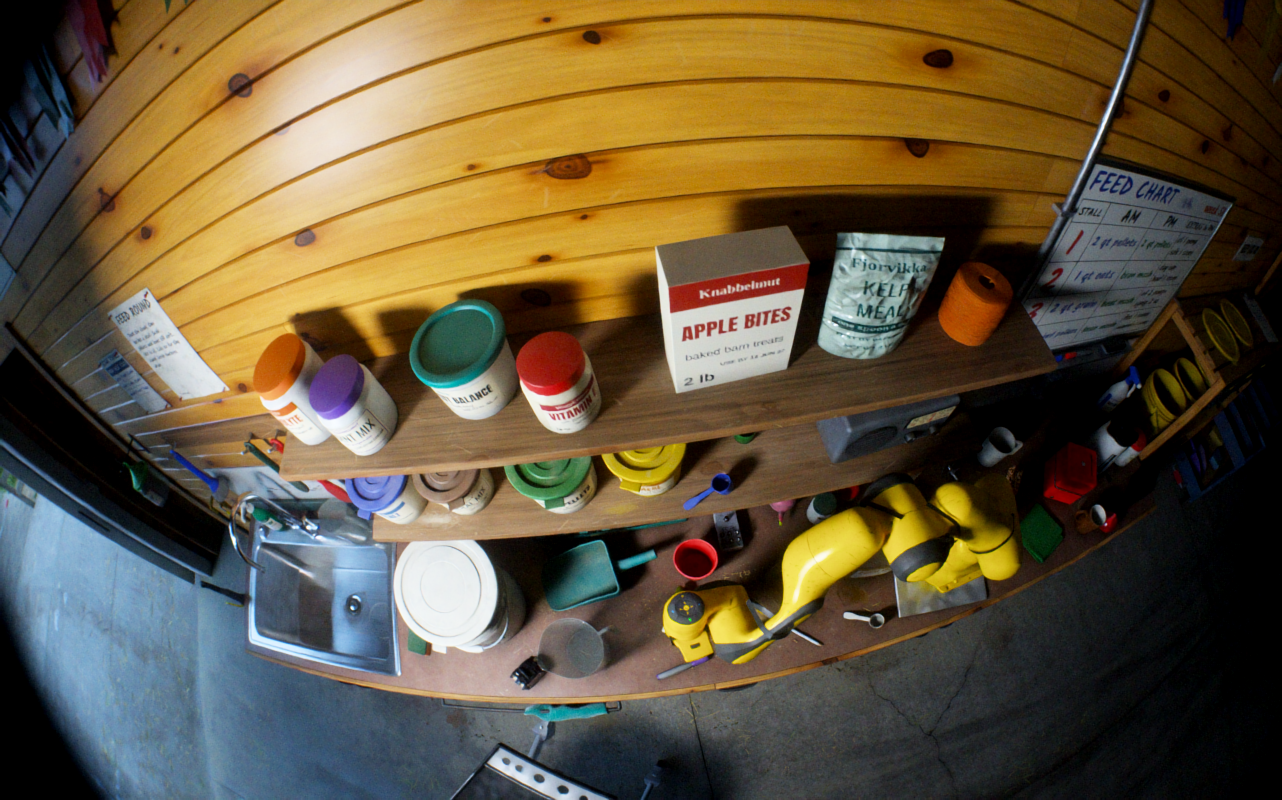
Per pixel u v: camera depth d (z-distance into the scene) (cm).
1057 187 71.4
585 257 69.0
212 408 69.5
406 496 84.1
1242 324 113.6
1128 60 45.0
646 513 95.7
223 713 97.3
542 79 45.4
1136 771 108.0
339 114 38.9
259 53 26.3
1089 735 134.7
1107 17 41.1
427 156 48.5
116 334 38.7
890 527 77.5
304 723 120.8
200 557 147.7
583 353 61.9
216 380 63.2
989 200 72.6
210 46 20.6
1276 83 39.8
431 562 92.1
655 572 120.7
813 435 107.4
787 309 63.1
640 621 112.3
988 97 55.8
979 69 51.5
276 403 51.6
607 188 59.9
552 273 69.5
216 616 137.7
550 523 93.1
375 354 73.2
